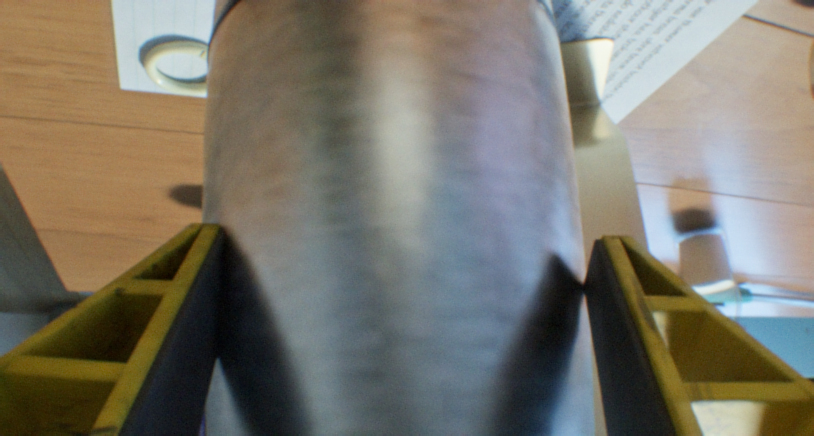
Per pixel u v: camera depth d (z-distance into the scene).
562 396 0.078
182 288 0.074
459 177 0.079
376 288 0.074
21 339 3.313
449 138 0.081
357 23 0.085
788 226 0.484
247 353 0.078
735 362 0.068
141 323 0.077
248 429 0.076
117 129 0.311
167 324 0.069
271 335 0.077
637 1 0.240
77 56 0.255
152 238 0.447
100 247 0.459
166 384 0.066
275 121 0.085
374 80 0.082
